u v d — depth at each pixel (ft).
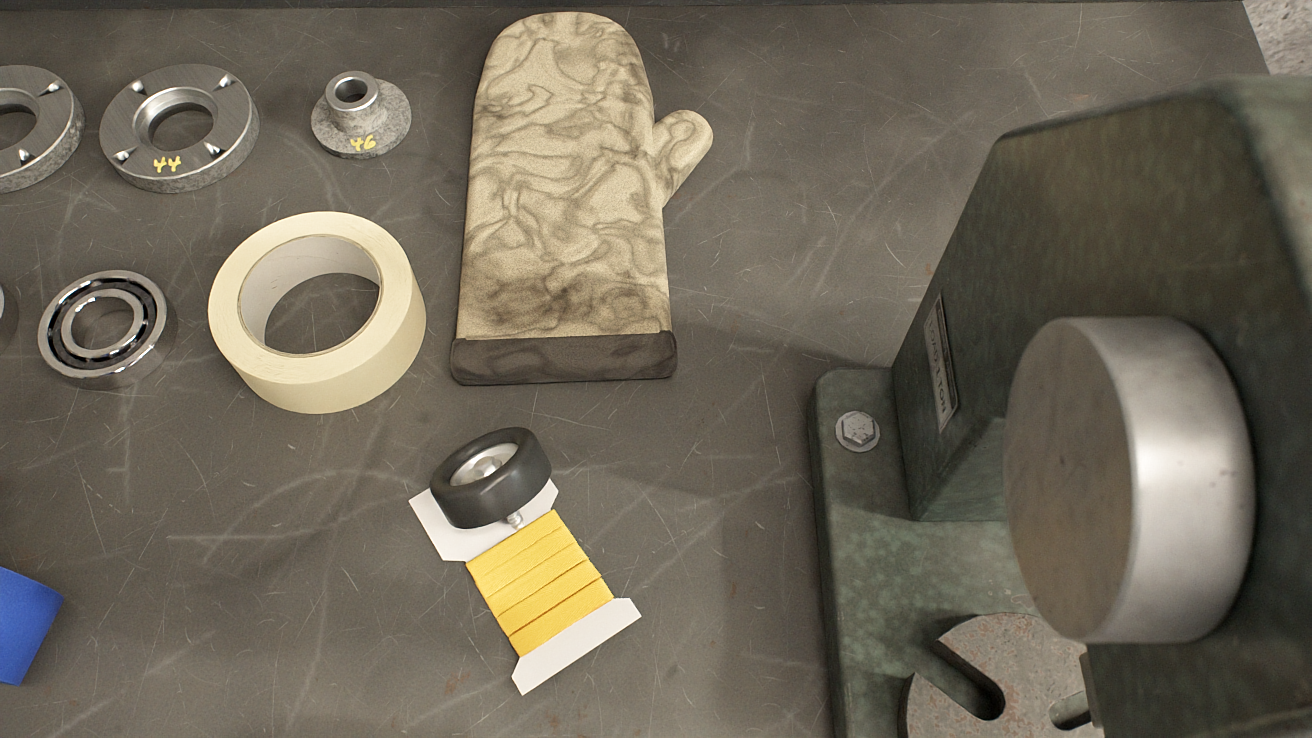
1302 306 0.647
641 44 2.268
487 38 2.278
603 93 2.107
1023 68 2.231
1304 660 0.646
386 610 1.681
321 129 2.125
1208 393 0.713
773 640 1.656
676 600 1.687
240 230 2.037
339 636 1.661
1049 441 0.840
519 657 1.645
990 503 1.543
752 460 1.803
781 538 1.736
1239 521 0.693
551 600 1.672
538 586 1.684
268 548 1.731
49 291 1.972
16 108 2.174
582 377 1.843
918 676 1.460
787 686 1.622
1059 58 2.244
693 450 1.812
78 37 2.284
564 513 1.758
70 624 1.672
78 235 2.033
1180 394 0.713
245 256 1.860
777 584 1.699
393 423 1.839
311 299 1.961
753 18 2.304
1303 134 0.694
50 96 2.134
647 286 1.888
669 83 2.214
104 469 1.799
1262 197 0.688
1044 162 1.064
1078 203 0.980
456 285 1.975
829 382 1.748
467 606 1.684
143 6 2.314
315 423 1.839
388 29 2.292
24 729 1.596
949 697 1.448
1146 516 0.693
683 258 2.002
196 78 2.156
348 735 1.590
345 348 1.770
